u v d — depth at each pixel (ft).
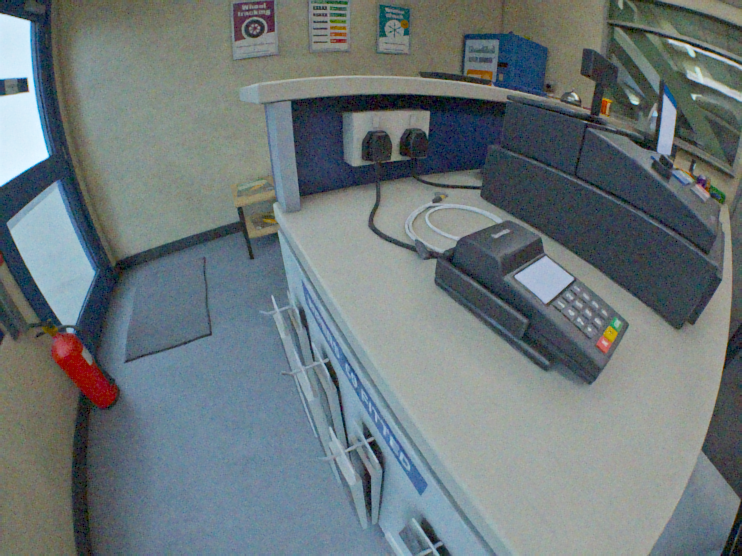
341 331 1.028
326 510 2.684
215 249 6.804
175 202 6.163
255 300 5.363
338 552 2.310
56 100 2.889
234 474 2.907
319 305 1.142
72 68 2.966
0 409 1.290
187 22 3.896
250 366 4.201
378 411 0.848
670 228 0.782
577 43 5.329
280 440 3.329
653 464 0.460
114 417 3.180
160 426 3.240
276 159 1.334
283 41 5.208
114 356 4.065
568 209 1.166
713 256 0.650
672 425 0.526
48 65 2.290
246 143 6.302
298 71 5.830
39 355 2.345
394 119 1.490
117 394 3.442
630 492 0.425
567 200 1.155
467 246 0.861
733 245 3.582
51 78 2.507
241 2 4.149
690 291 0.723
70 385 2.897
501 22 6.972
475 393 0.689
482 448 0.576
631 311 0.906
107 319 4.762
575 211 1.136
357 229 1.325
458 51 7.172
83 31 2.611
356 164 1.552
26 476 1.268
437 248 1.181
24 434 1.543
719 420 2.712
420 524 0.880
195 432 3.267
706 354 0.695
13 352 1.806
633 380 0.670
